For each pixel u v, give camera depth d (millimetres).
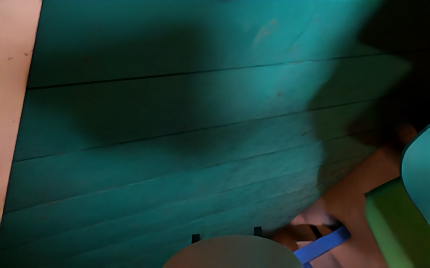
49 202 785
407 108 1171
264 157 1035
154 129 721
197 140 818
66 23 465
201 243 242
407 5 726
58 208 814
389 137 1329
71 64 519
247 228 1543
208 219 1262
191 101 696
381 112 1112
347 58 795
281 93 801
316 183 1423
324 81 833
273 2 577
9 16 419
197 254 233
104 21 485
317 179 1388
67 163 697
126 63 557
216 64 641
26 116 563
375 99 1023
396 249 837
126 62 556
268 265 221
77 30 479
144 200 951
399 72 946
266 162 1069
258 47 649
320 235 1634
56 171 703
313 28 667
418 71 986
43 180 710
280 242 1811
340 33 712
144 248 1238
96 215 912
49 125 598
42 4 434
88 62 528
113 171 783
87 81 555
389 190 829
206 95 700
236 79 697
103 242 1062
